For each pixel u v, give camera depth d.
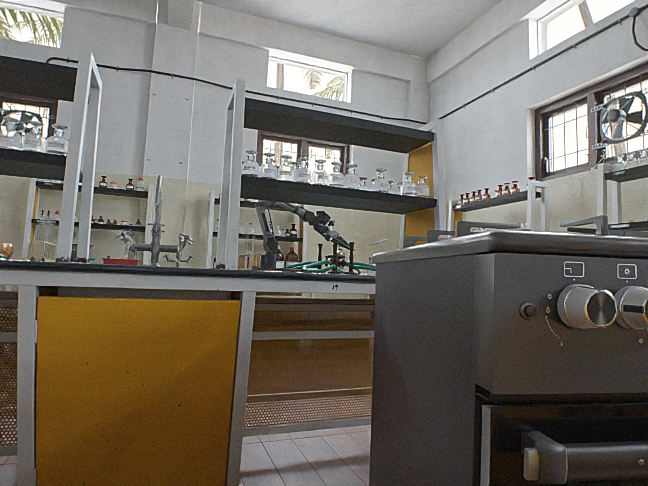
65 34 3.902
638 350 0.475
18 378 1.042
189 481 1.241
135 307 1.121
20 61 1.417
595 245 0.479
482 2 4.144
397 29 4.686
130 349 1.132
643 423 0.478
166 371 1.173
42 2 3.839
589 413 0.471
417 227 2.129
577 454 0.417
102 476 1.152
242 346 1.235
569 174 3.453
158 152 4.090
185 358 1.186
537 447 0.419
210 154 4.330
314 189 1.757
